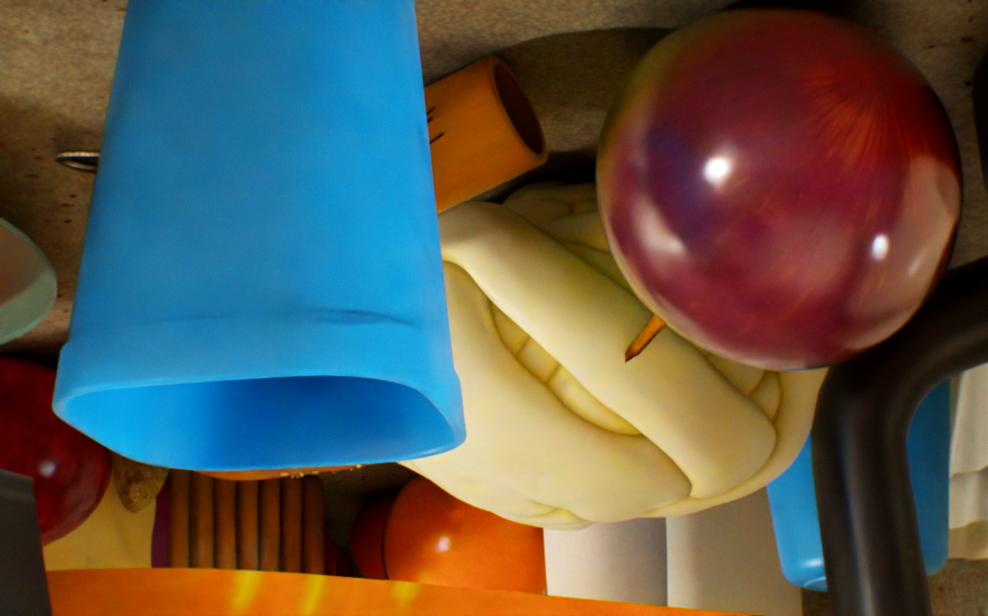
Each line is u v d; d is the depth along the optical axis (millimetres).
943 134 323
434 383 260
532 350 399
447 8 346
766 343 324
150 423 301
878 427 359
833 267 311
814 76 312
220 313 252
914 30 360
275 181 259
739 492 442
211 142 263
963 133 415
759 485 442
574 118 402
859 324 320
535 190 427
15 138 400
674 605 621
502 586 708
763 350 326
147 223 260
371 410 306
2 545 114
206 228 257
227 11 272
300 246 254
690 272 319
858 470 356
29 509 121
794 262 310
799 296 313
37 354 578
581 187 421
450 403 271
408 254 265
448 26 354
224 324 250
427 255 275
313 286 252
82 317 260
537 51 366
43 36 349
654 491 419
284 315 249
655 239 321
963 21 356
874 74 317
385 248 260
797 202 307
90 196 438
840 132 308
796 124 308
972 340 361
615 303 389
